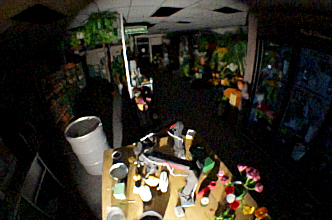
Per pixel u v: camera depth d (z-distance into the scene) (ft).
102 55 31.130
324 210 2.347
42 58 16.072
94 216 4.365
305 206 3.287
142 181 3.341
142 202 2.780
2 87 7.643
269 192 4.829
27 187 2.766
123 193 2.765
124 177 3.414
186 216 2.447
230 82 9.982
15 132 8.325
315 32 2.836
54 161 7.050
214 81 13.526
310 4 2.573
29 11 2.735
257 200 4.650
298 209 3.365
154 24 15.516
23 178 2.734
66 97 11.306
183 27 20.099
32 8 2.669
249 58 7.048
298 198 3.878
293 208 3.551
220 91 12.118
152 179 2.758
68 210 4.313
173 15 10.772
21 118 10.023
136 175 3.341
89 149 5.733
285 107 5.311
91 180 6.167
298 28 3.583
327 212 2.110
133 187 3.163
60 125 10.438
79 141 5.325
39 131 7.809
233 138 8.872
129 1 5.996
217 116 11.659
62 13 4.851
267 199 4.533
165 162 2.239
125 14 8.837
